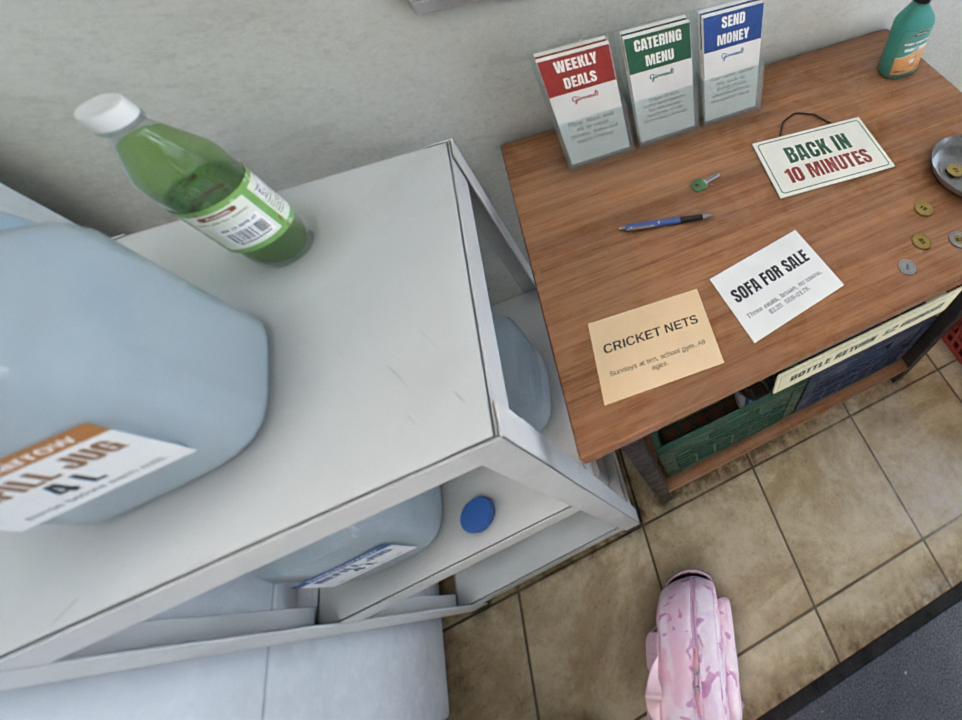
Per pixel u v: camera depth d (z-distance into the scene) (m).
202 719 0.540
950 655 1.043
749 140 0.819
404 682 0.871
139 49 0.532
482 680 1.031
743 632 1.073
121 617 0.369
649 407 0.560
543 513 0.742
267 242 0.496
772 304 0.636
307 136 0.678
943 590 1.113
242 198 0.462
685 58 0.723
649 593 1.116
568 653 1.056
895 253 0.682
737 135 0.827
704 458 1.141
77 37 0.504
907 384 1.394
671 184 0.763
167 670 0.524
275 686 0.635
